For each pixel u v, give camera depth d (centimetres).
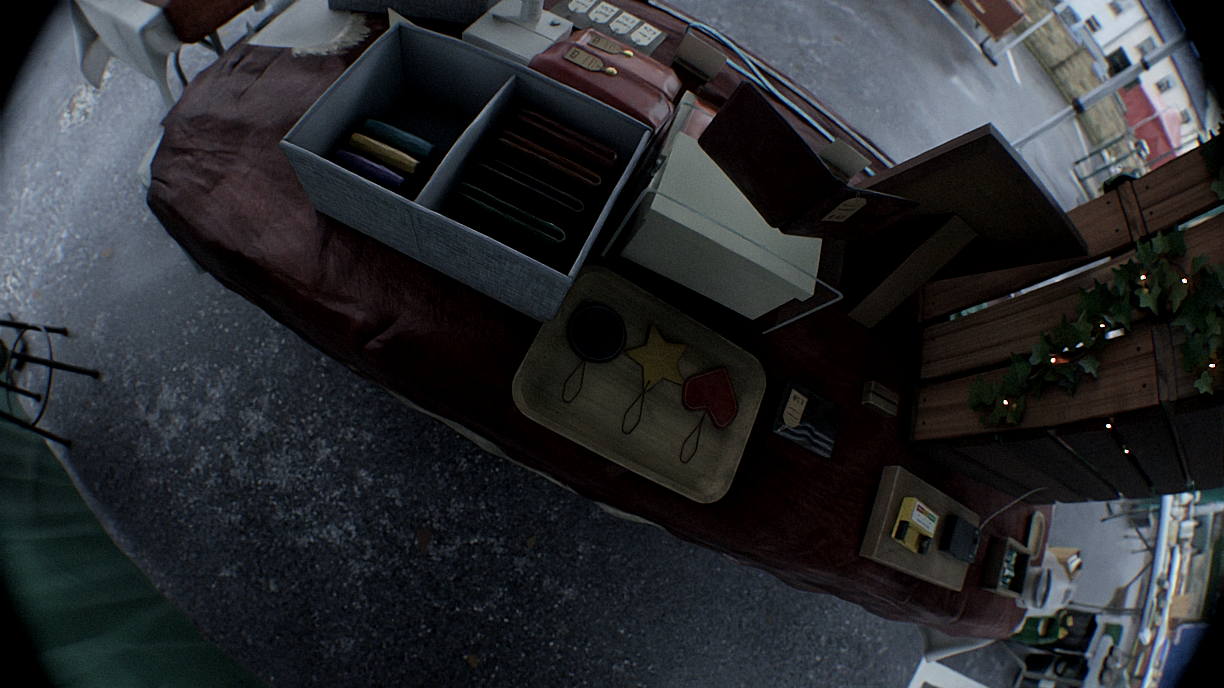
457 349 44.5
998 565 58.1
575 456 45.9
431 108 49.0
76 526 58.9
